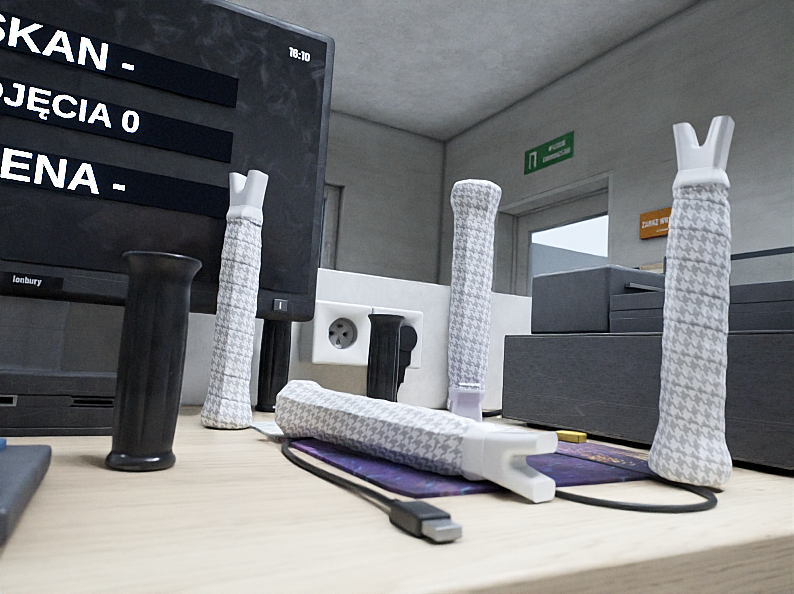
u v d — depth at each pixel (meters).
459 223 0.499
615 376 0.539
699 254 0.345
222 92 0.545
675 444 0.341
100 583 0.156
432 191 4.261
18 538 0.187
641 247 2.683
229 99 0.548
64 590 0.150
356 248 3.921
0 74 0.461
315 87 0.595
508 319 0.885
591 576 0.198
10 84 0.462
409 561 0.188
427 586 0.169
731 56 2.390
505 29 2.848
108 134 0.495
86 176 0.484
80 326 0.603
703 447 0.333
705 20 2.515
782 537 0.256
